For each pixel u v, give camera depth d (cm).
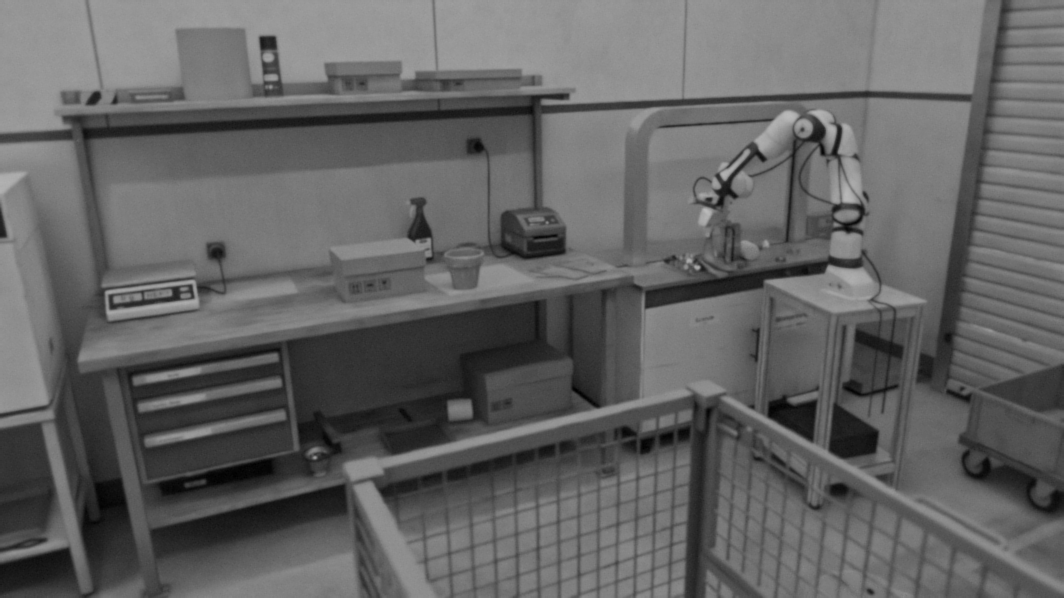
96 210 278.8
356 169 317.4
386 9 306.0
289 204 309.6
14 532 254.5
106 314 264.7
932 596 248.5
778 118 294.9
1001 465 326.5
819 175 427.5
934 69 388.2
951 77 380.5
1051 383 328.6
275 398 257.9
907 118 406.6
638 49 358.8
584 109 354.9
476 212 345.3
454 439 309.2
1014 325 361.3
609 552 275.3
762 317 318.5
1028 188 347.6
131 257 289.8
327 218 317.6
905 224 417.4
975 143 361.3
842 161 281.5
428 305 266.8
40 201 272.3
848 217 279.2
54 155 270.5
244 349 249.3
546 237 329.1
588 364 366.5
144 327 250.4
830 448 301.5
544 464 336.7
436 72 290.8
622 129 366.2
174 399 240.5
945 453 337.6
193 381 245.0
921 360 420.7
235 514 303.6
